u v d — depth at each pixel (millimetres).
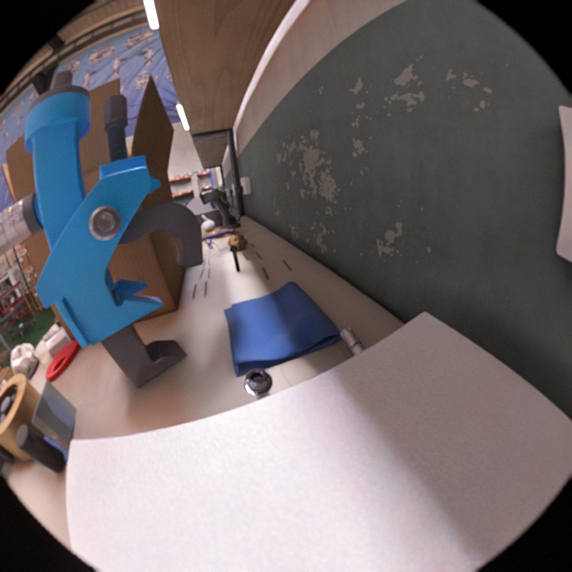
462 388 58
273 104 387
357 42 113
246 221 963
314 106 253
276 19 157
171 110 3328
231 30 176
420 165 143
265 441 57
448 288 154
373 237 244
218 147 1293
